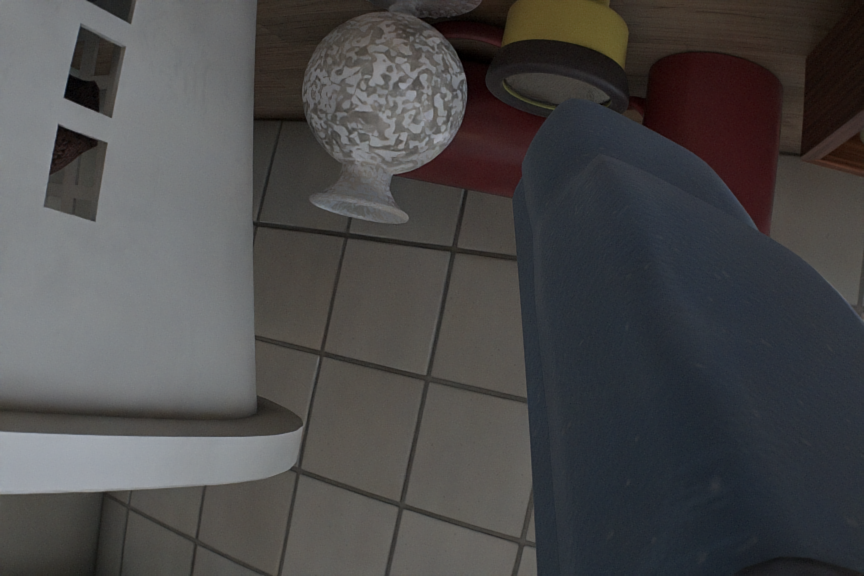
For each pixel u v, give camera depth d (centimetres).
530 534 52.1
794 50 33.4
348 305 62.1
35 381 19.1
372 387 59.9
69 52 20.0
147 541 68.8
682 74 37.2
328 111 32.7
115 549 70.9
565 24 30.9
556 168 5.3
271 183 68.2
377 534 57.5
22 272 18.8
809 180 46.9
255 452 25.3
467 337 56.8
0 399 17.9
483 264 57.2
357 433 59.8
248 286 29.4
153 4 23.1
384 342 60.0
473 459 55.0
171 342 24.1
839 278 45.1
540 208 5.2
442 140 34.3
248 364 29.0
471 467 55.0
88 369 20.9
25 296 18.9
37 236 19.3
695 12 32.8
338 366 61.6
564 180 5.0
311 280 64.3
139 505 70.0
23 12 18.3
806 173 47.1
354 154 33.7
